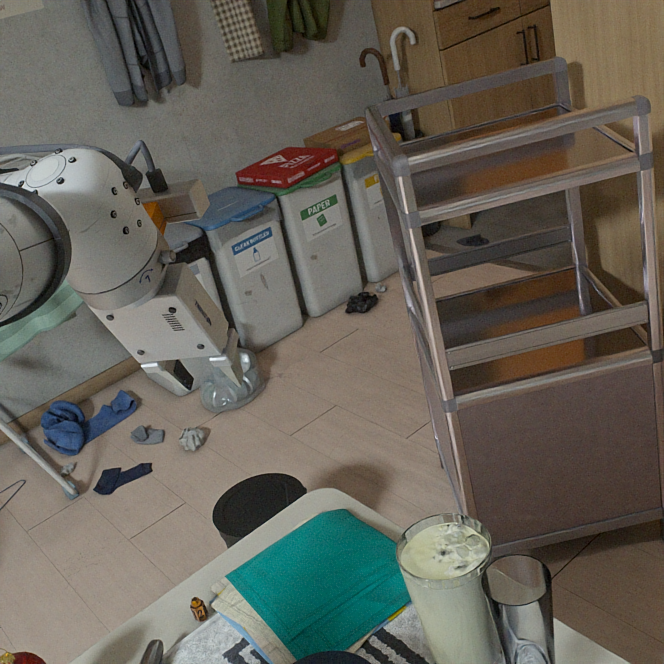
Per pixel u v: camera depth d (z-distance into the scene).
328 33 3.289
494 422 1.612
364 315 3.056
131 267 0.591
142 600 2.006
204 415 2.701
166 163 2.992
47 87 2.675
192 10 2.917
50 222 0.482
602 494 1.711
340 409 2.538
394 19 3.318
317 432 2.458
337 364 2.785
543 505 1.714
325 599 0.846
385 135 1.510
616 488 1.706
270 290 2.954
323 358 2.845
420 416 2.404
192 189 0.657
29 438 2.846
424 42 3.251
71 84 2.719
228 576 0.914
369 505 2.113
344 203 3.061
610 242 1.968
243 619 0.861
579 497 1.711
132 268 0.592
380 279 3.276
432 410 2.054
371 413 2.478
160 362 0.718
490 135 1.359
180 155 3.019
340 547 0.908
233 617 0.869
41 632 1.992
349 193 3.107
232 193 2.977
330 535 0.929
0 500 2.547
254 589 0.885
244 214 2.792
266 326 2.984
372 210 3.155
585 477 1.688
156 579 2.060
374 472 2.226
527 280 1.936
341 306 3.169
